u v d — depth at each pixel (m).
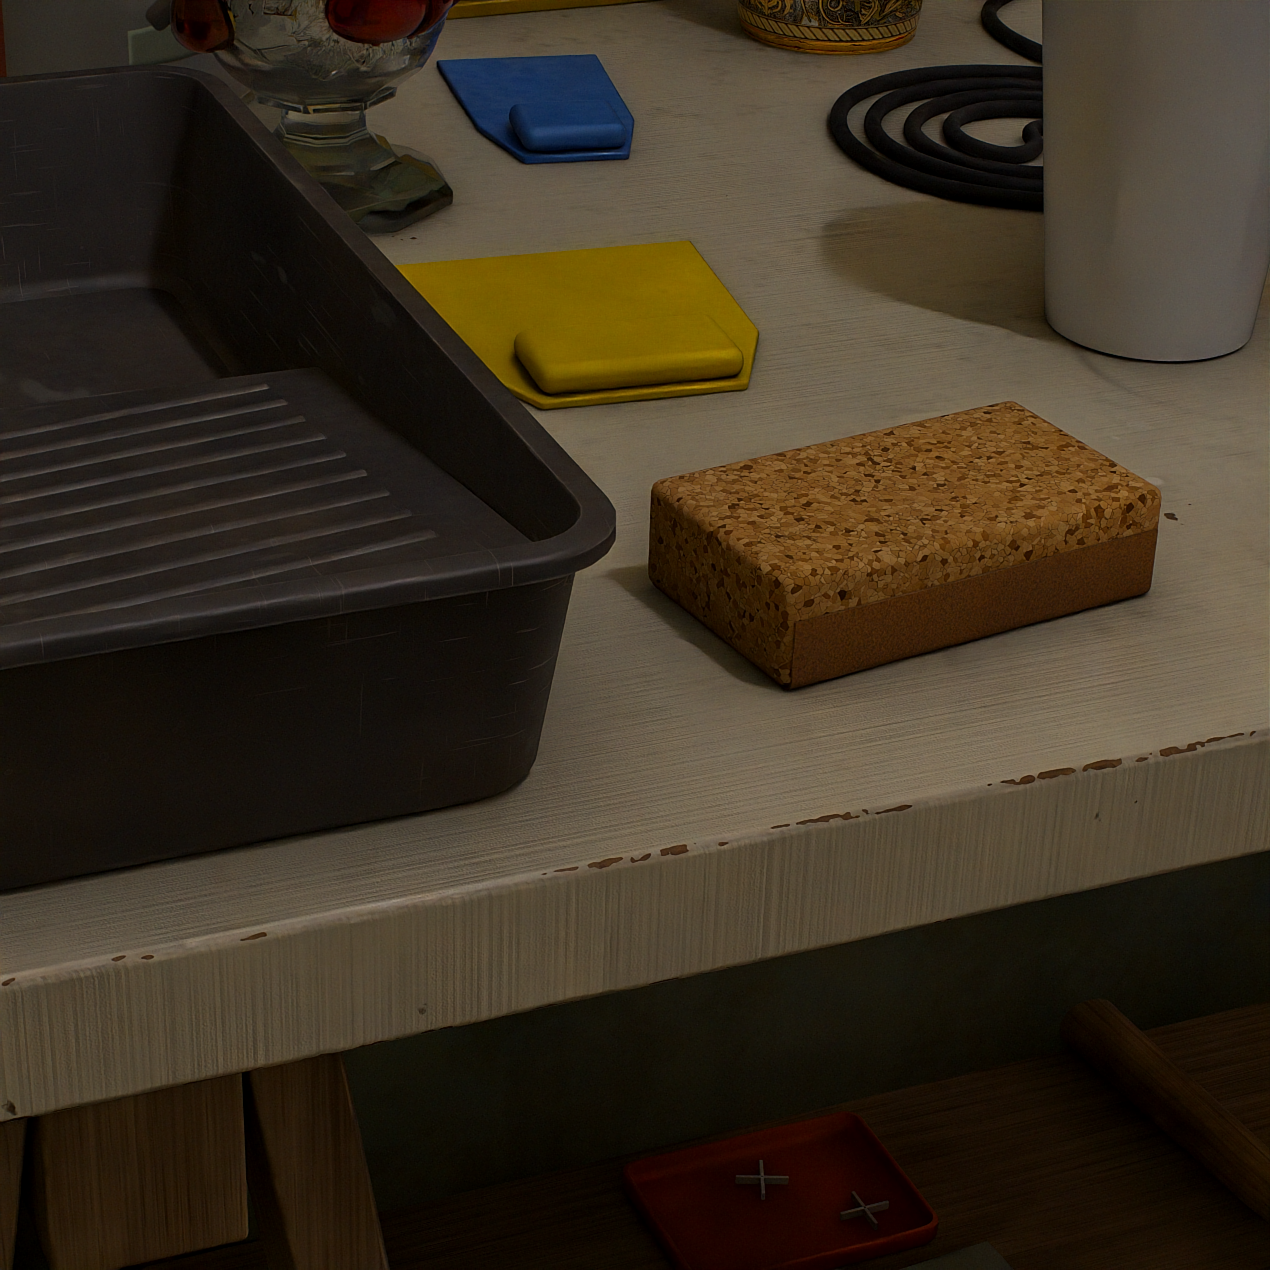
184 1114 0.626
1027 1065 1.434
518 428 0.646
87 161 0.863
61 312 0.858
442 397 0.684
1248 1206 1.331
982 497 0.707
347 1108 0.646
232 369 0.825
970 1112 1.400
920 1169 1.361
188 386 0.749
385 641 0.595
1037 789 0.651
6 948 0.579
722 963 0.638
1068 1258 1.309
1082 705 0.678
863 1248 1.296
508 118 1.025
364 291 0.730
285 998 0.597
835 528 0.689
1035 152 1.009
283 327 0.791
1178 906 1.592
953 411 0.823
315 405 0.730
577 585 0.723
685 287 0.890
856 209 0.964
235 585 0.608
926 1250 1.311
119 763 0.587
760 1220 1.322
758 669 0.688
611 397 0.818
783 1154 1.364
